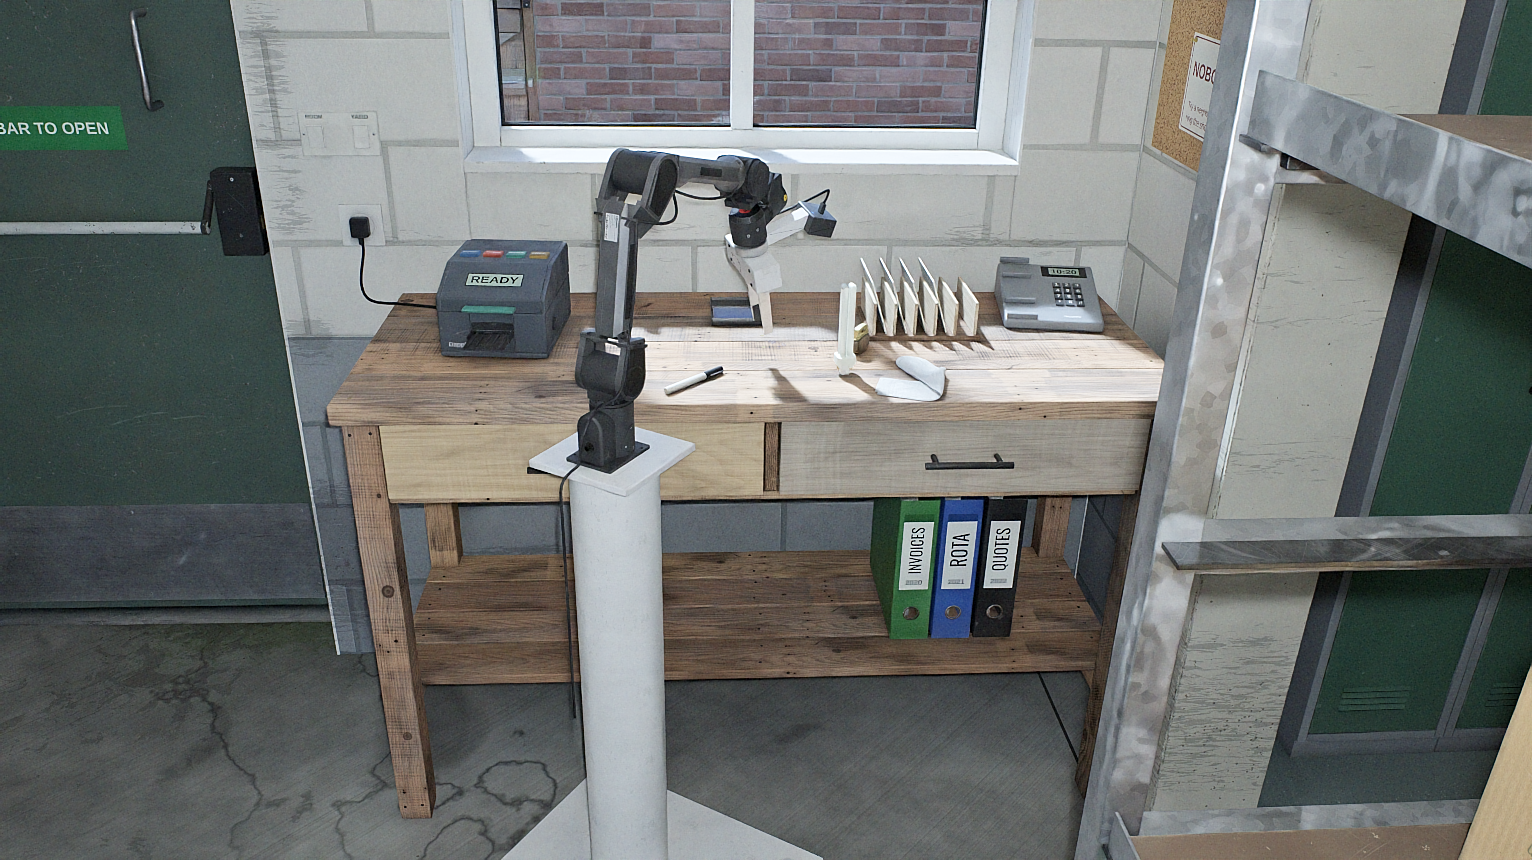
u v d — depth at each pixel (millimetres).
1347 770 2448
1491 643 2370
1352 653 2359
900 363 2063
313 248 2334
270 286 2565
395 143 2257
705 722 2557
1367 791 2392
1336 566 704
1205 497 710
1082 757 2359
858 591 2514
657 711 1885
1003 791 2378
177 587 2876
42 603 2875
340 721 2535
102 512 2775
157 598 2886
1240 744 2237
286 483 2773
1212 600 2087
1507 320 2058
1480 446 2167
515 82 5754
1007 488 2024
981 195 2369
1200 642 2126
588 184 2311
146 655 2732
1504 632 2360
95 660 2711
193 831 2234
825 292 2421
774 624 2397
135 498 2766
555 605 2445
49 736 2469
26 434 2680
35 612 2873
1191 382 676
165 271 2537
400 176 2283
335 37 2167
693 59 5776
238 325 2599
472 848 2212
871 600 2483
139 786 2341
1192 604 2105
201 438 2710
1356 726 2443
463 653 2288
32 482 2733
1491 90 1879
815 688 2672
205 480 2757
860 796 2359
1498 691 2424
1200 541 723
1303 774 2436
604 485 1632
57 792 2319
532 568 2573
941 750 2488
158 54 2345
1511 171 412
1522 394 2125
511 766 2419
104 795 2315
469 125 2342
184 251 2520
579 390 1940
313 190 2284
